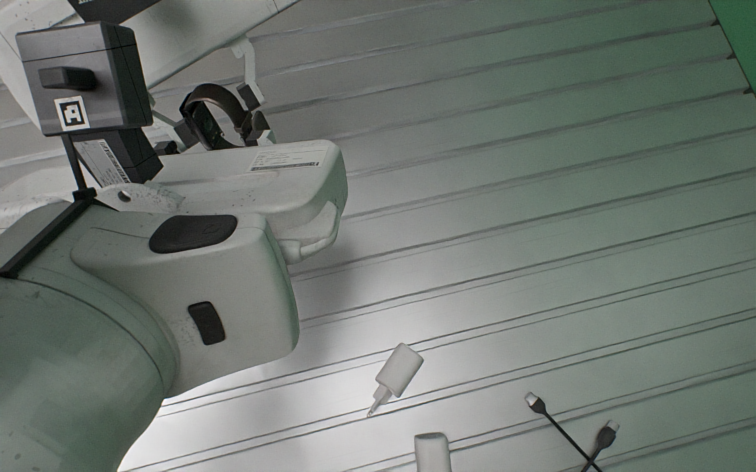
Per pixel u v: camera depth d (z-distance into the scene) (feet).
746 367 1.751
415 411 1.639
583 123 1.965
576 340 1.719
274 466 1.580
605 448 1.626
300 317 1.712
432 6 2.102
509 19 2.076
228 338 0.628
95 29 0.625
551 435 1.632
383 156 1.887
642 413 1.659
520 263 1.788
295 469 1.580
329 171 0.800
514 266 1.785
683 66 2.079
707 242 1.832
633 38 2.094
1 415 0.405
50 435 0.427
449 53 2.022
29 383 0.441
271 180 0.798
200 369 0.648
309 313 1.716
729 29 2.063
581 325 1.734
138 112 0.688
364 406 1.638
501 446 1.618
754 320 1.757
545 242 1.813
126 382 0.525
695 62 2.071
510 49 2.036
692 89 2.010
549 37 2.058
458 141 1.914
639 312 1.753
